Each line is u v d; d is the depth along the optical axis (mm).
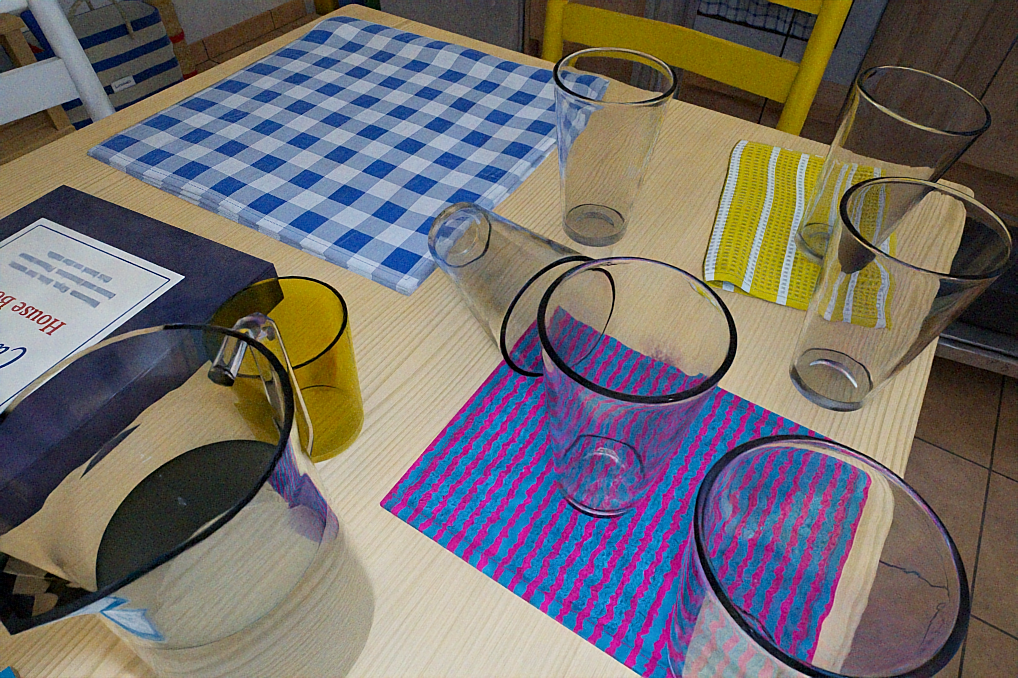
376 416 423
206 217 562
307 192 580
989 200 1821
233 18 2424
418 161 617
